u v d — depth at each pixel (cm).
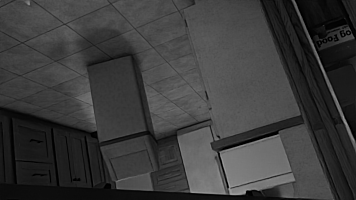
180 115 414.8
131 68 229.6
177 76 293.9
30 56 206.7
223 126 156.9
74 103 295.4
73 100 288.5
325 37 180.0
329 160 130.0
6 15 166.3
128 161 217.9
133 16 193.1
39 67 221.9
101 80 228.7
